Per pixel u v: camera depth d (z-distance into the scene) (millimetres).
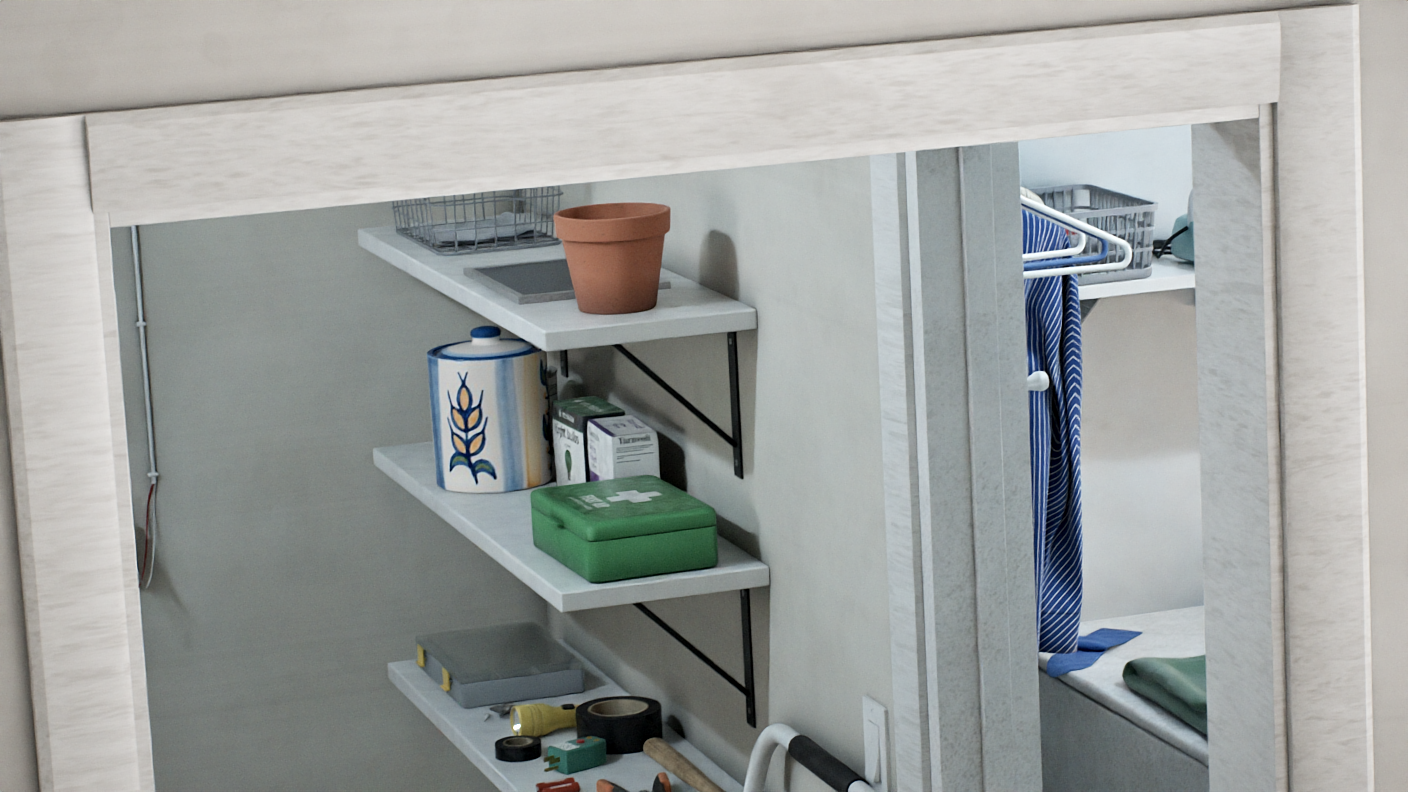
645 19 2796
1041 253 5147
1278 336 2998
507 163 2768
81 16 2668
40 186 2663
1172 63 2916
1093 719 5499
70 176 2670
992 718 4197
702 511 4683
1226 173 3028
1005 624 4184
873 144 2866
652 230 4628
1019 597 4196
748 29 2822
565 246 4661
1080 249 5168
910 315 4137
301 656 5634
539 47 2775
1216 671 3145
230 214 2722
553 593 4645
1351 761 3062
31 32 2659
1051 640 5364
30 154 2656
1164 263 5790
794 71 2821
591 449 5044
